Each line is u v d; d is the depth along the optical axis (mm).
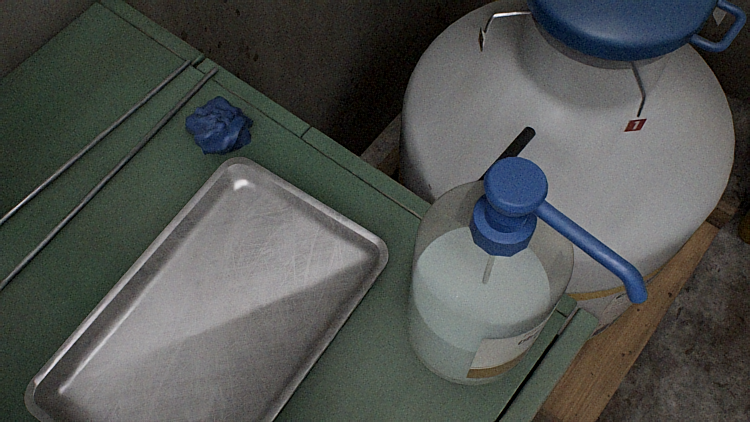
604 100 874
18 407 550
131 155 644
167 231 584
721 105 1008
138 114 669
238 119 634
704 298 1406
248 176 620
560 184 922
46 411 527
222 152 641
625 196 921
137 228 615
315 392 544
